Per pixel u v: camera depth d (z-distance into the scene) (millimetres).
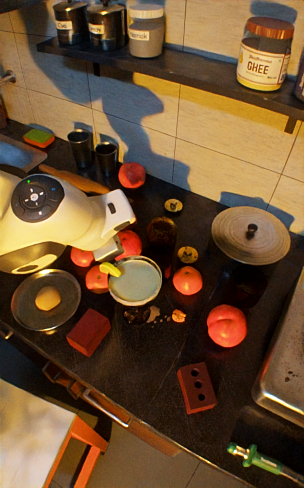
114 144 949
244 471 500
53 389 1366
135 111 865
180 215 886
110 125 953
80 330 612
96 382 600
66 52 692
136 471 1166
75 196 425
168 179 975
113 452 1211
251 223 745
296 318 589
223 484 1130
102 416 1300
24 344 999
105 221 520
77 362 623
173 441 537
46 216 393
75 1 659
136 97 831
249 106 683
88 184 909
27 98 1076
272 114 667
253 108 681
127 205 533
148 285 584
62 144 1101
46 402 654
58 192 401
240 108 698
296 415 494
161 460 1194
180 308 700
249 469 502
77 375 608
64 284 735
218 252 744
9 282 740
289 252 805
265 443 530
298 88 524
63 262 778
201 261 784
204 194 936
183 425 553
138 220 872
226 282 745
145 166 991
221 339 602
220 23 587
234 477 502
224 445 530
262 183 802
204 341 653
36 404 650
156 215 885
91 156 1013
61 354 633
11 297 714
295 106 519
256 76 529
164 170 958
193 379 557
